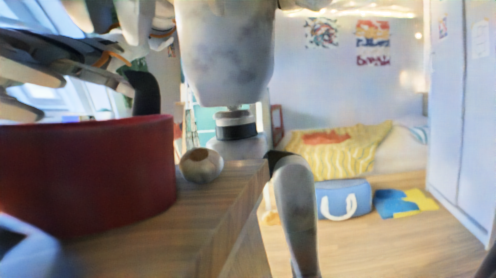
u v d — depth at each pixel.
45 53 0.278
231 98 0.414
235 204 0.221
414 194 1.759
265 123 1.985
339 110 3.001
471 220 1.297
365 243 1.237
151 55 1.798
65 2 0.177
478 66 1.194
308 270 0.529
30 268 0.128
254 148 0.455
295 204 0.481
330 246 1.206
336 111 2.993
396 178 1.841
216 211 0.198
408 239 1.267
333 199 1.422
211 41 0.369
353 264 1.070
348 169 1.710
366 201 1.482
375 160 1.805
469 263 1.042
